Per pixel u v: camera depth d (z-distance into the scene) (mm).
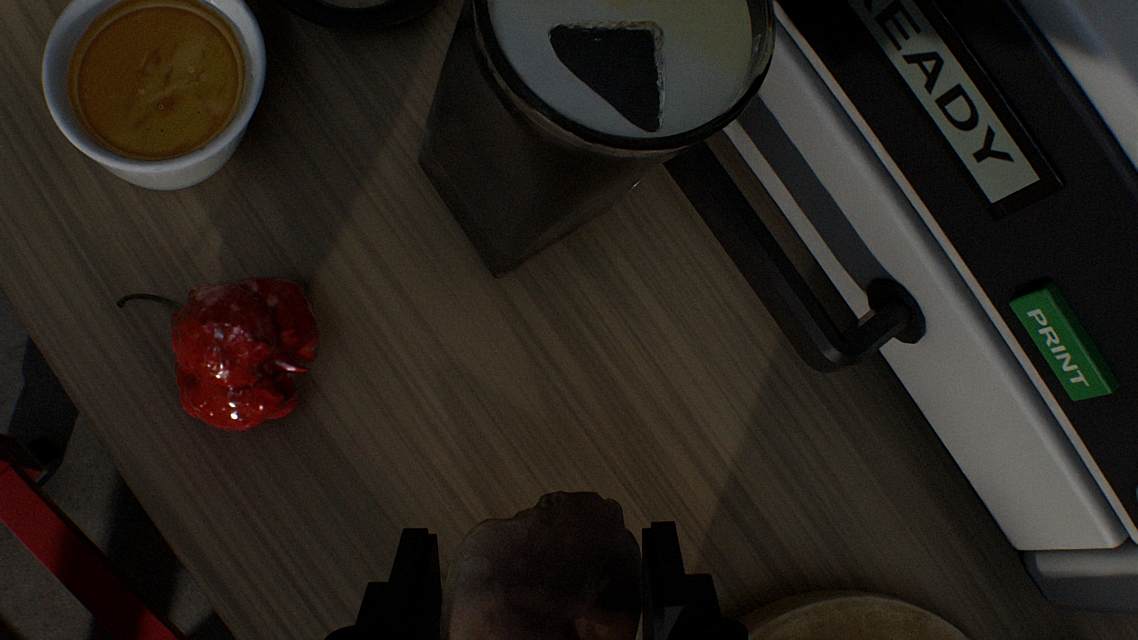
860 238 366
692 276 405
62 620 1015
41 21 373
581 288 396
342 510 367
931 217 333
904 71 295
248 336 329
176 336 334
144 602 843
